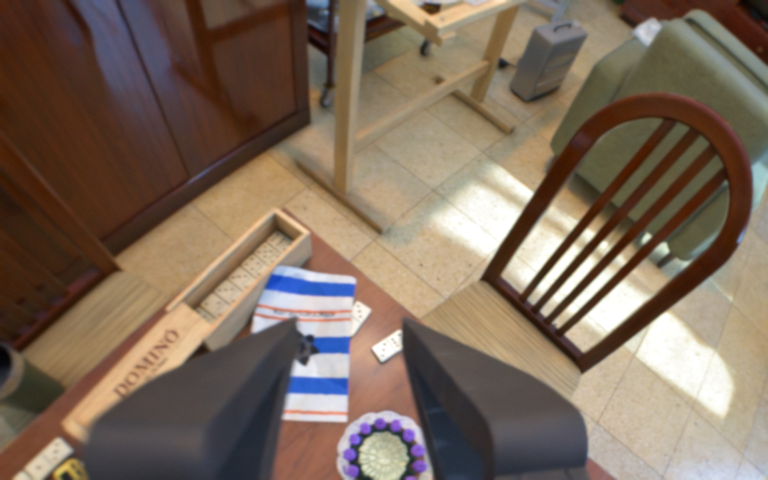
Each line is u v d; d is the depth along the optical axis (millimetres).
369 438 527
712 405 1747
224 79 1044
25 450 375
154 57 826
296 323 124
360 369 555
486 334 935
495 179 1723
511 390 91
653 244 709
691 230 1592
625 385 1614
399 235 1481
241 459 94
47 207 525
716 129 548
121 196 999
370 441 527
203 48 922
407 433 544
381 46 1774
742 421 1786
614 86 1336
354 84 1015
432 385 110
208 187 1265
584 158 682
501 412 81
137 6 719
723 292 2015
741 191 579
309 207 1391
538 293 1607
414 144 1640
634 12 2583
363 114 1604
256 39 1037
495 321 954
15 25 572
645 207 1633
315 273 569
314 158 1459
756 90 1168
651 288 1831
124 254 1113
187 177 1168
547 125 1962
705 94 1196
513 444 77
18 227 789
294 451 492
